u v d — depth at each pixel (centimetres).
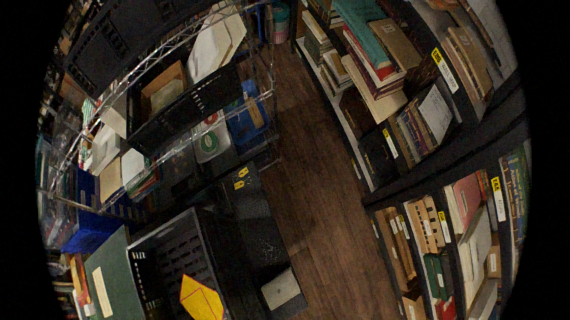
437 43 50.7
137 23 32.3
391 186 121.5
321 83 188.3
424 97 83.3
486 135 38.2
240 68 217.8
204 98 73.6
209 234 55.6
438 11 58.5
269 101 205.9
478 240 57.8
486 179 62.9
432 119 79.9
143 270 52.0
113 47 31.2
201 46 78.4
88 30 20.6
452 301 90.8
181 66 85.6
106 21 24.3
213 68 71.9
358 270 164.3
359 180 171.1
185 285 61.2
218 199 102.1
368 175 165.6
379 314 151.6
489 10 31.5
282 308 92.2
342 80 160.2
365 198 168.4
